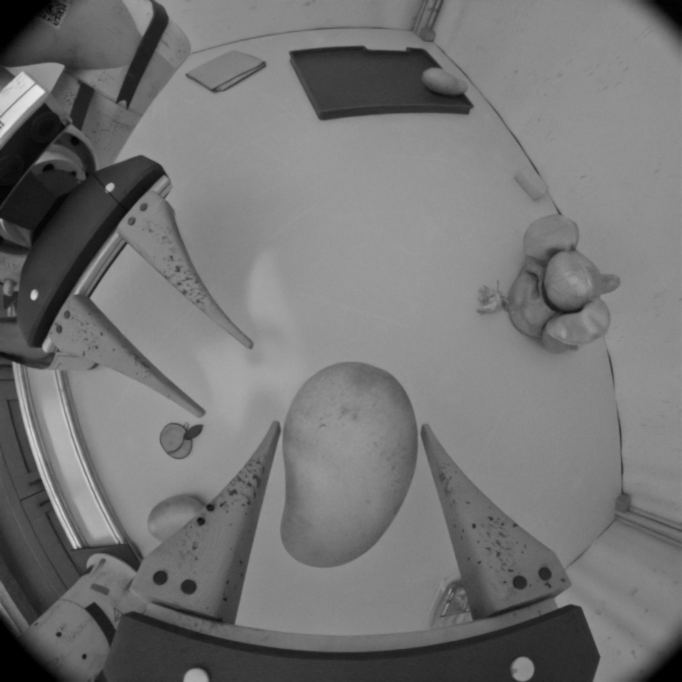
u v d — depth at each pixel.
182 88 0.424
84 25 0.065
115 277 0.373
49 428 0.319
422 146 0.485
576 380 0.486
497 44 0.400
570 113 0.363
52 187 0.080
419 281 0.449
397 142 0.477
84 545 0.294
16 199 0.061
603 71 0.244
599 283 0.287
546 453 0.458
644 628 0.184
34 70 0.219
